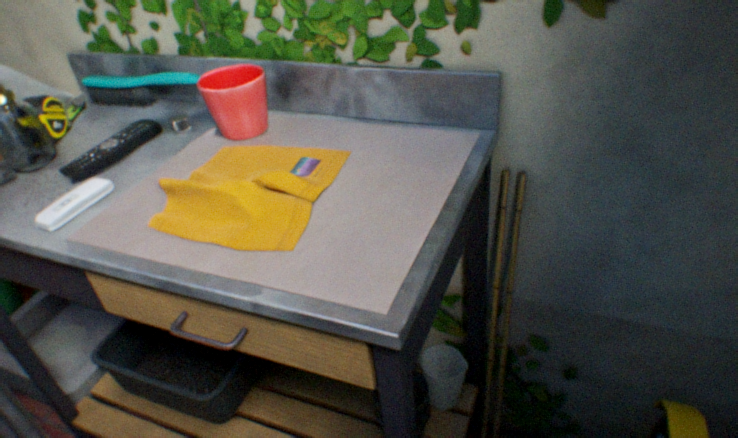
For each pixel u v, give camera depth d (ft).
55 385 3.812
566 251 3.068
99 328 5.502
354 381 2.016
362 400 3.909
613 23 2.275
